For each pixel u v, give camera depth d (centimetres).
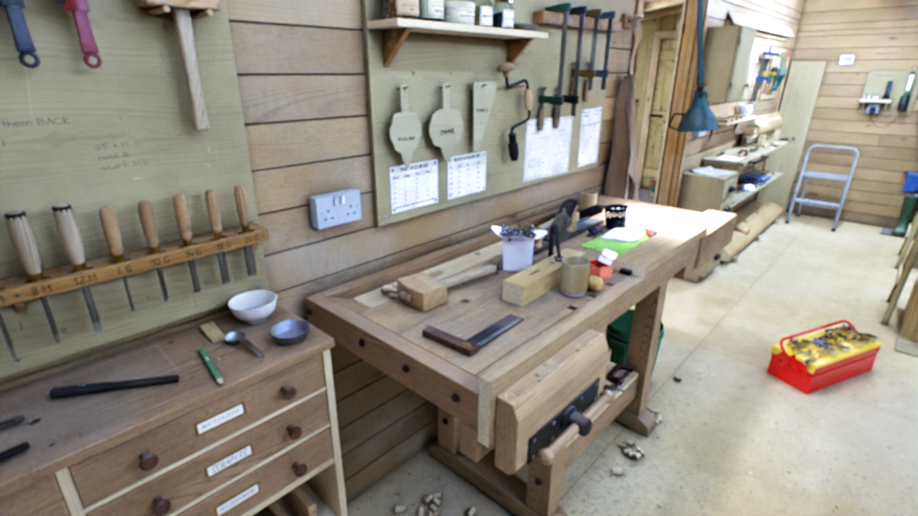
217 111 110.8
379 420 180.2
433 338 117.2
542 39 191.8
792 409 229.3
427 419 201.7
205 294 119.2
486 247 191.4
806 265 399.6
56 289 90.5
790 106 517.0
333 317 131.8
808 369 236.7
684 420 222.0
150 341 113.5
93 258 99.9
